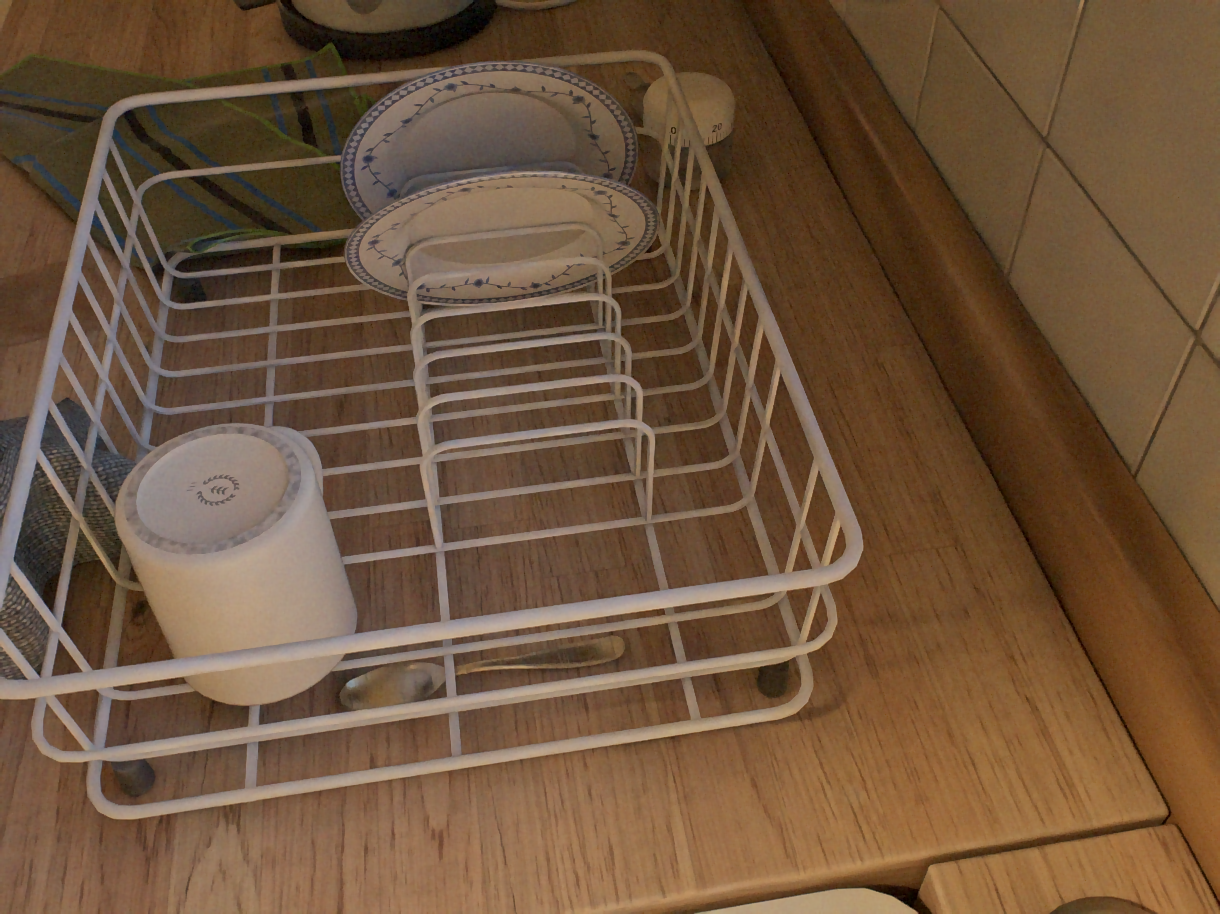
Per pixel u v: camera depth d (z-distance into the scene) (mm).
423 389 615
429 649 531
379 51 942
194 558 447
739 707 536
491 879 482
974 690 541
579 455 646
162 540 452
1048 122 591
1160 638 494
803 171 835
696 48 959
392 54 944
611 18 996
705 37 972
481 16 975
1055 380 596
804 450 647
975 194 682
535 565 593
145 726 532
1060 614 570
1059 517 569
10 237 788
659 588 559
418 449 650
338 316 729
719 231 787
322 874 484
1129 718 527
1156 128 501
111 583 588
